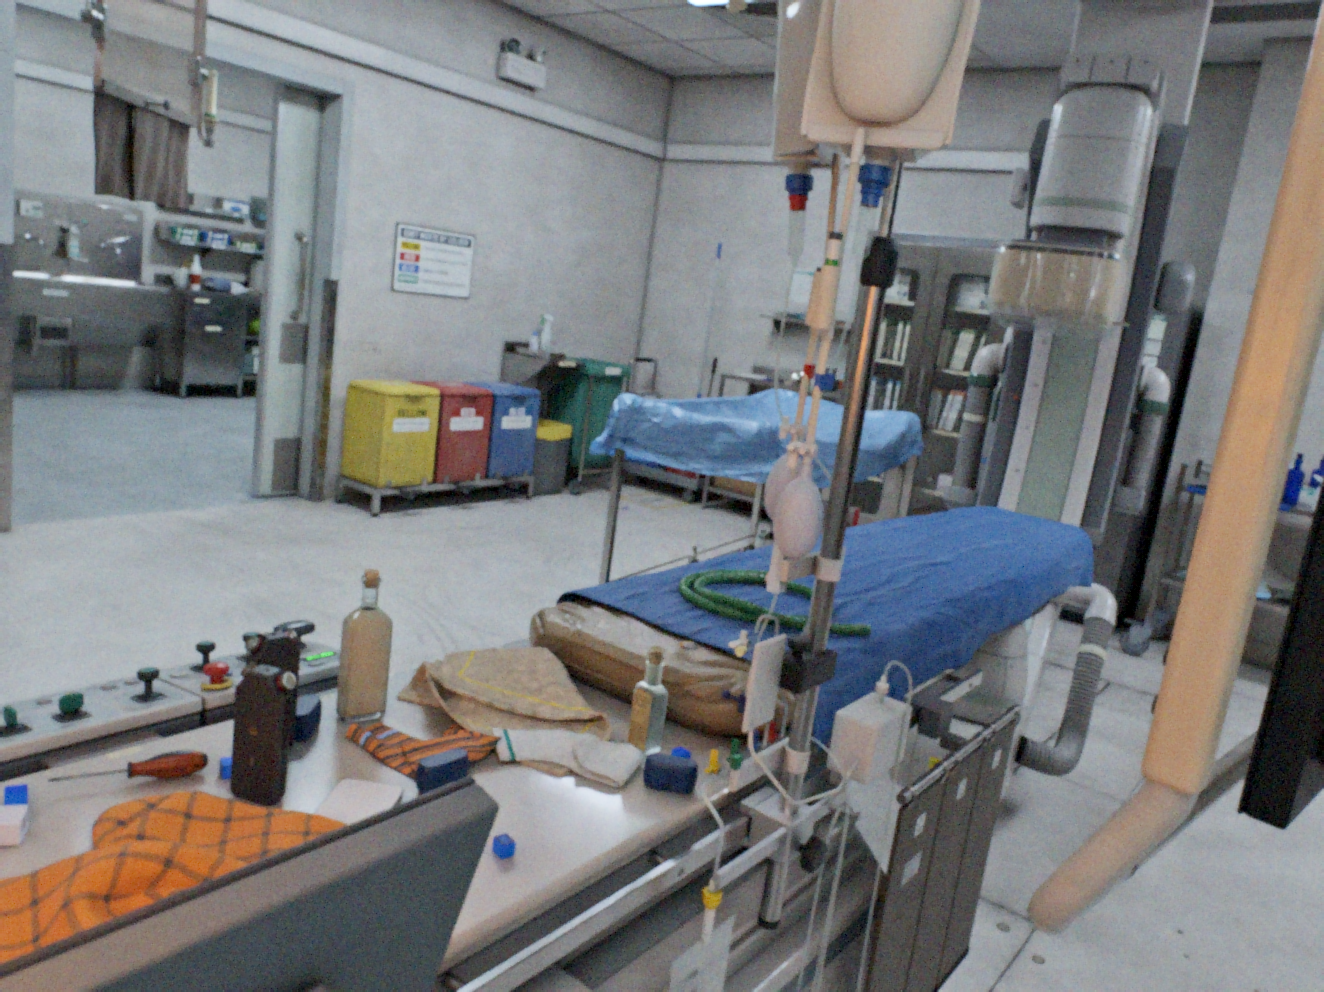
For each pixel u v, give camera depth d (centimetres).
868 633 156.2
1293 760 74.0
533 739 123.5
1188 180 525.1
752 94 677.6
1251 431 61.9
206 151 857.9
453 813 62.3
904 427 417.9
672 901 134.3
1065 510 337.0
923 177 610.5
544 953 89.9
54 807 97.2
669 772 115.9
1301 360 60.2
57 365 801.1
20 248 755.6
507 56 584.3
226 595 390.8
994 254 542.1
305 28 486.0
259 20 467.4
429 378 599.7
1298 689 73.6
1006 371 349.7
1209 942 244.5
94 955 45.9
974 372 358.9
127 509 490.3
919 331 570.5
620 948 123.3
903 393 574.5
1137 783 330.6
